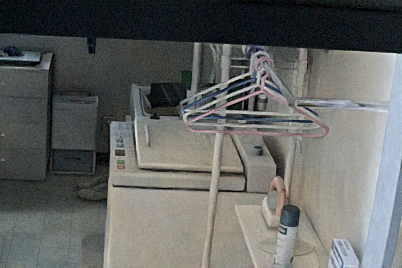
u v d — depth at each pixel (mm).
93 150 5105
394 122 1601
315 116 2161
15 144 4974
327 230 2208
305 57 2405
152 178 2669
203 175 2665
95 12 469
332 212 2172
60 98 5087
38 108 4894
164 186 2675
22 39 5198
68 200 4783
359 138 1973
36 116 4910
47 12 471
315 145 2390
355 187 1983
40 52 5026
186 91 3853
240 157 2795
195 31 467
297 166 2598
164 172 2685
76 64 5218
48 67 4844
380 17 455
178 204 2693
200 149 2827
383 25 456
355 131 2008
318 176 2338
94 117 5035
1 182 5020
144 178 2671
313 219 2363
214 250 2732
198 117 2127
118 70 5206
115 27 471
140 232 2734
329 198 2210
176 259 2754
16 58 4871
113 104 5276
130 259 2767
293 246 2078
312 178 2404
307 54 2529
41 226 4444
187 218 2705
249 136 2890
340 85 2158
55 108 5038
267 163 2636
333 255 1932
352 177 2013
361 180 1939
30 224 4465
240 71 3616
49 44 5193
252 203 2670
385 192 1632
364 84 1950
